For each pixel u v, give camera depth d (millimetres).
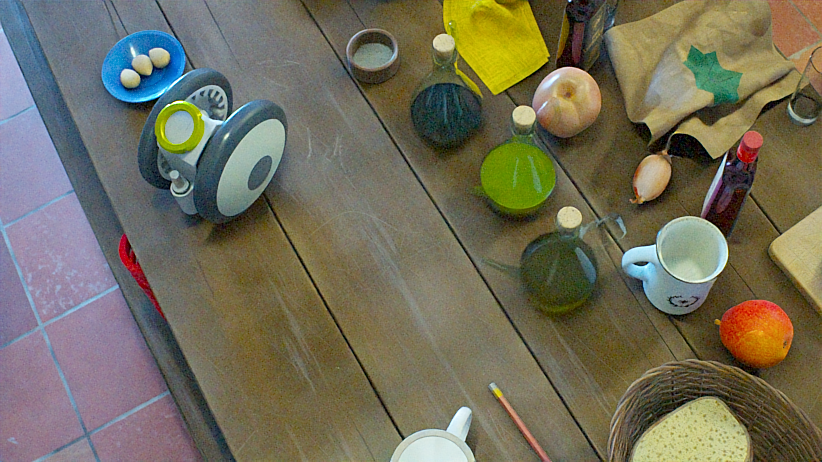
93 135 1245
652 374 1003
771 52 1234
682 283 1023
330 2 1314
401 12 1301
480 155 1203
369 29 1253
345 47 1281
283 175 1205
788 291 1107
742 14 1202
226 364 1106
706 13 1222
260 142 1096
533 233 1155
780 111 1209
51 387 1902
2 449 1852
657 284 1063
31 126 2166
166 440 1847
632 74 1220
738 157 1016
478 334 1106
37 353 1934
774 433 1015
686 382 1026
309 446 1062
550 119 1158
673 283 1033
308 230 1172
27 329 1957
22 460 1841
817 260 1104
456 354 1098
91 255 2021
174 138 1073
